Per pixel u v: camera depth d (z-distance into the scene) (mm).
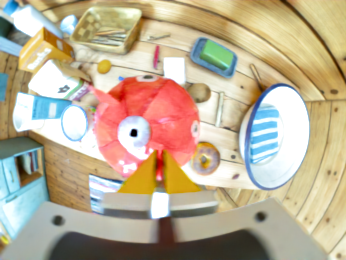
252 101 353
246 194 732
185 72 325
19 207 466
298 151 304
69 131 241
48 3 132
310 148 368
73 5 186
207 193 61
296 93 249
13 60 439
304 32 133
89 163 1039
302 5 78
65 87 209
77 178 1046
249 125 245
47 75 150
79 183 1054
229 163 371
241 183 387
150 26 296
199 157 336
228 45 323
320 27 89
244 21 211
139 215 51
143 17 288
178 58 289
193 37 312
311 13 79
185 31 307
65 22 212
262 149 352
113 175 1074
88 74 299
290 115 324
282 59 276
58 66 160
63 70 176
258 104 241
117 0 207
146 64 313
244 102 351
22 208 502
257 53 316
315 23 91
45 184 980
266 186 277
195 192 62
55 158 994
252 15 180
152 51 309
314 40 130
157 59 305
